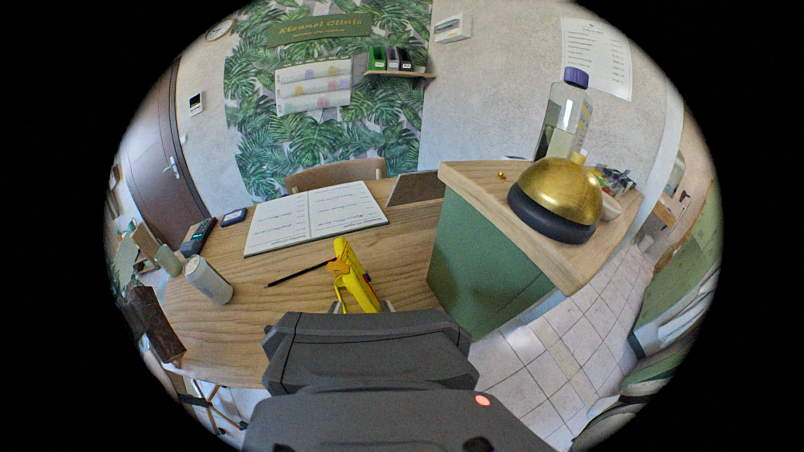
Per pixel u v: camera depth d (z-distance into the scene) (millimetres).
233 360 168
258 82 672
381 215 496
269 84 732
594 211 89
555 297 737
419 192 465
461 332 95
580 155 91
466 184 169
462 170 182
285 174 1313
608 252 100
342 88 991
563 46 247
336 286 329
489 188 156
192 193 907
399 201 489
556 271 102
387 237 450
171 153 549
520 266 141
